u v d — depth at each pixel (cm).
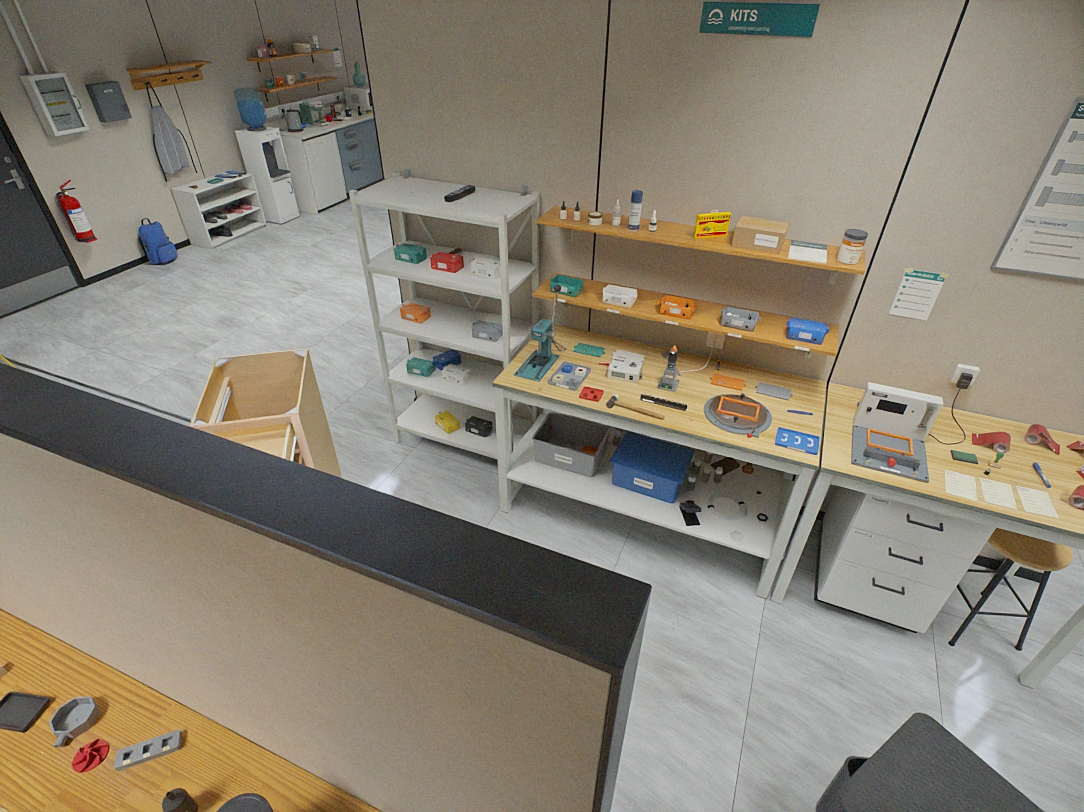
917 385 279.7
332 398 434.0
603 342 323.4
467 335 332.2
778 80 236.0
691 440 264.4
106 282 584.9
